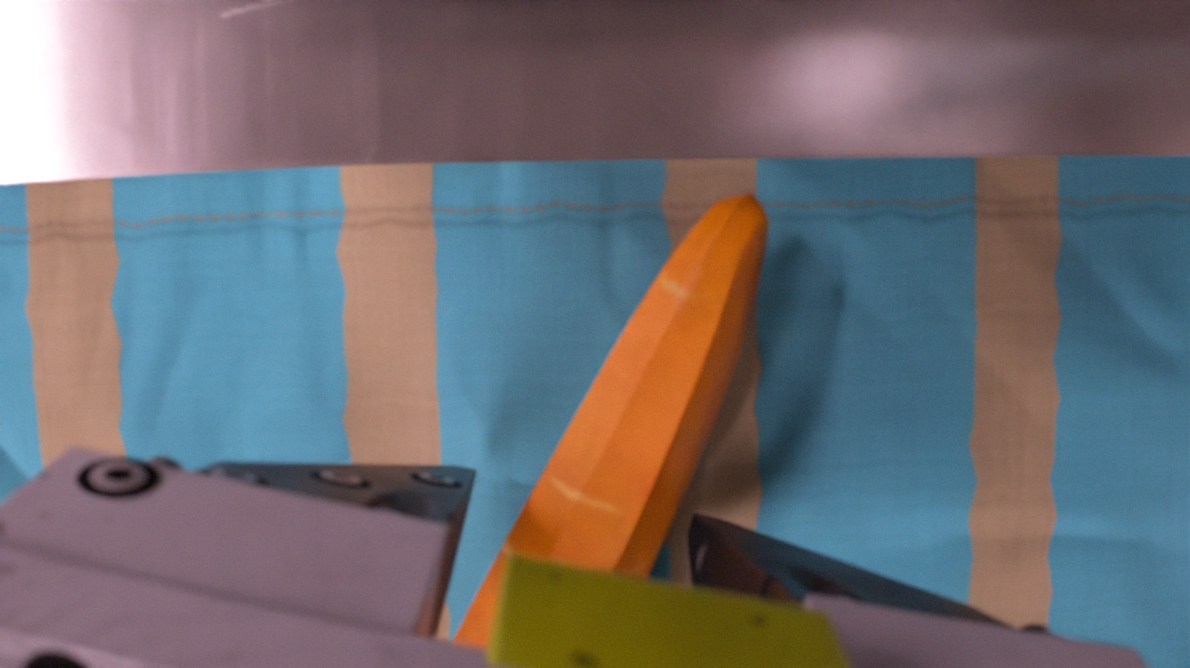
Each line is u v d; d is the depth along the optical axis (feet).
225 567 0.260
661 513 0.464
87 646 0.212
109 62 0.532
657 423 0.452
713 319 0.450
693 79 0.541
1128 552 0.564
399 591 0.269
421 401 0.547
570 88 0.540
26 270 0.535
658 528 0.467
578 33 0.538
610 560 0.453
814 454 0.555
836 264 0.547
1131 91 0.547
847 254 0.547
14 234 0.534
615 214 0.542
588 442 0.462
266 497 0.302
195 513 0.283
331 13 0.533
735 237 0.457
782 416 0.553
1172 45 0.546
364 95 0.537
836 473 0.556
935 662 0.294
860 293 0.549
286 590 0.257
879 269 0.548
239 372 0.541
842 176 0.544
